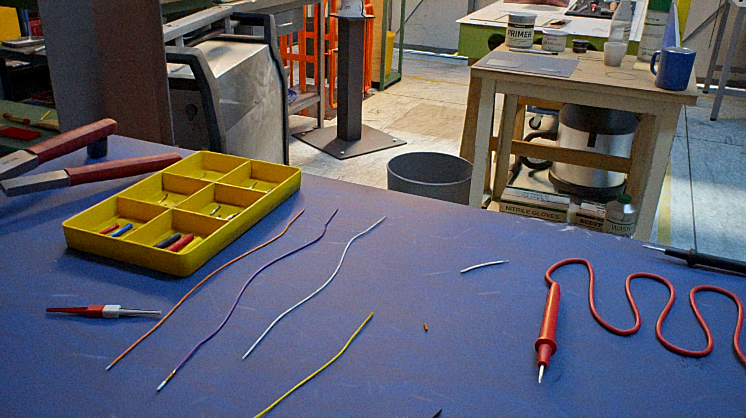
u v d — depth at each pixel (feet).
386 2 14.174
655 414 1.242
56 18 4.373
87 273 1.636
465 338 1.445
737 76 16.239
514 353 1.402
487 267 1.738
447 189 6.716
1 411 1.186
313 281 1.642
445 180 7.613
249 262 1.717
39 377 1.275
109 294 1.553
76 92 4.630
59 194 2.065
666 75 5.237
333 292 1.598
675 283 1.696
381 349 1.398
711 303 1.613
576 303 1.592
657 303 1.604
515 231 1.942
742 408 1.265
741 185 10.472
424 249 1.818
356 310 1.530
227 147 5.437
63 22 4.412
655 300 1.617
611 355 1.407
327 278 1.657
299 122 12.659
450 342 1.430
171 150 2.466
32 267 1.653
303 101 11.663
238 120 5.652
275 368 1.328
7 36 15.249
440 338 1.442
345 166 10.598
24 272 1.629
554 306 1.514
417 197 2.145
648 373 1.355
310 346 1.399
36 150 2.075
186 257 1.608
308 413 1.213
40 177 1.959
